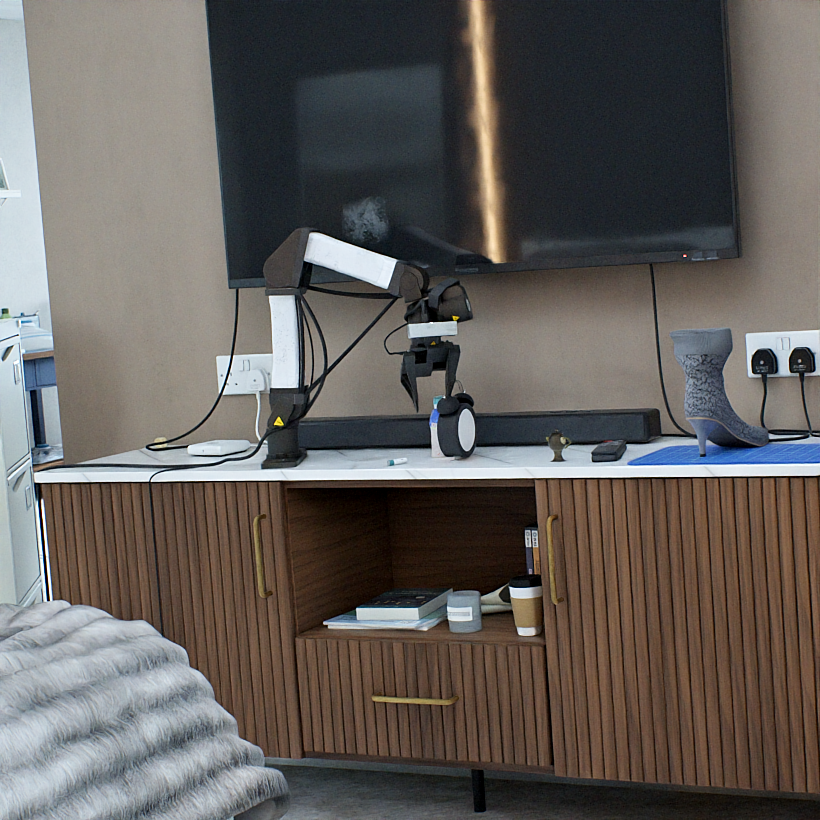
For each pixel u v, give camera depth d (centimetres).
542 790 398.2
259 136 405.4
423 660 363.1
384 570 409.5
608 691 347.1
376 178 394.4
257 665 379.6
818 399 371.1
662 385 377.0
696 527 336.3
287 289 377.1
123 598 392.1
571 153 375.1
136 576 390.2
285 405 379.6
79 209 442.2
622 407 389.0
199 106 425.0
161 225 432.8
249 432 428.7
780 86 367.6
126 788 202.7
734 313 376.6
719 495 334.0
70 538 396.3
